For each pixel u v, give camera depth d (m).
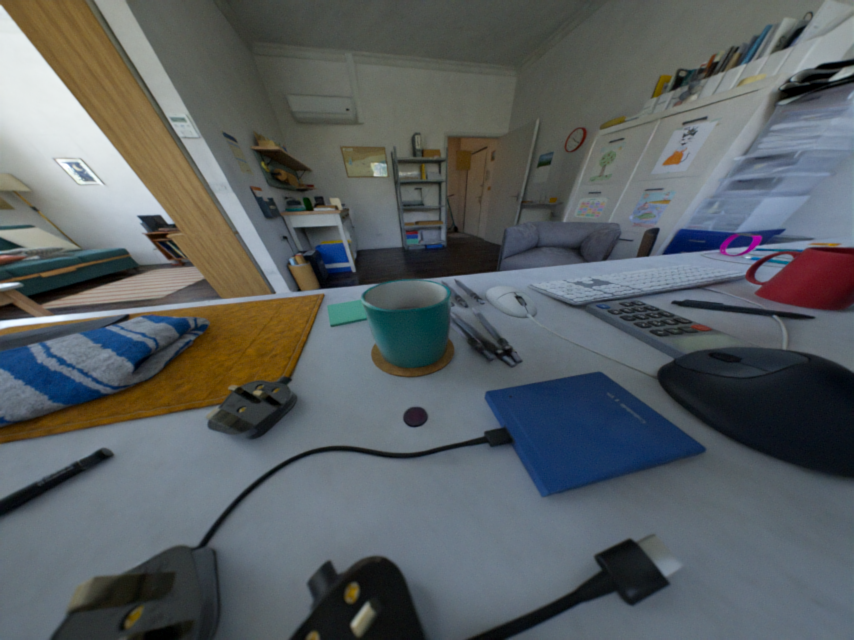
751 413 0.141
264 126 2.342
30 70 2.221
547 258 1.597
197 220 1.512
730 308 0.306
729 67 1.215
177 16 1.322
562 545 0.106
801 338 0.248
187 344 0.257
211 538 0.112
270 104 2.706
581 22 2.168
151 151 1.259
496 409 0.164
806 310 0.306
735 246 1.339
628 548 0.100
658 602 0.090
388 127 3.127
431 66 2.824
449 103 3.110
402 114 3.072
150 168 1.301
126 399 0.192
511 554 0.103
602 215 1.927
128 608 0.082
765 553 0.101
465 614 0.089
